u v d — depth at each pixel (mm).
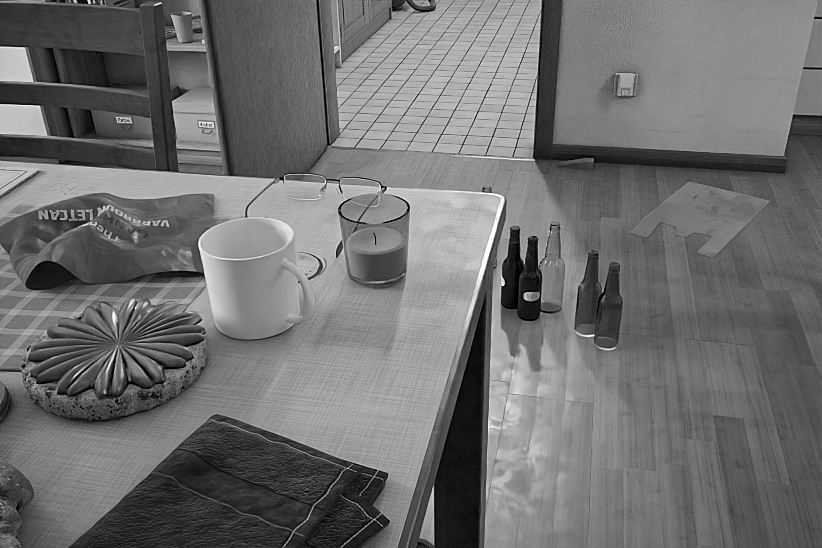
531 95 3805
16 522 520
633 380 1876
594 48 2863
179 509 531
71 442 617
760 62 2766
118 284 826
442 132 3386
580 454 1663
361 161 3116
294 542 505
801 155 3068
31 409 653
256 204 993
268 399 657
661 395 1825
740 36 2740
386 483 571
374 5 4904
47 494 569
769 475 1599
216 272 702
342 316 764
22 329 756
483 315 1005
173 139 1367
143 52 1320
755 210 2651
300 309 777
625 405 1797
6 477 532
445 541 1217
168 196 1020
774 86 2795
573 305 2168
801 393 1820
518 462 1647
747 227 2550
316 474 557
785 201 2712
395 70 4232
